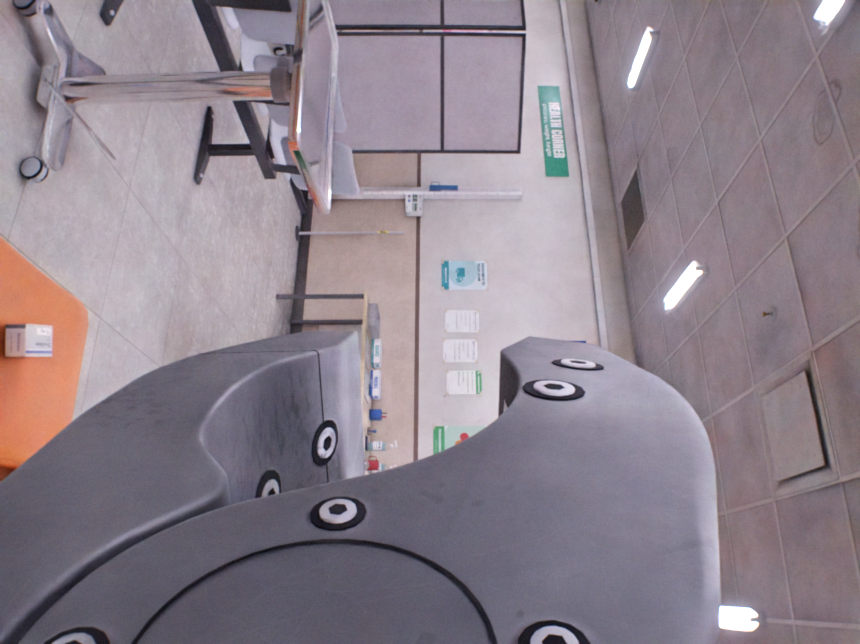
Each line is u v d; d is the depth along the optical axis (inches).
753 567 133.26
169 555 1.98
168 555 1.98
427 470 2.50
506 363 4.06
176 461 2.54
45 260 79.86
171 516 2.19
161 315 115.91
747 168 136.81
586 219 239.52
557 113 259.63
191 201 130.17
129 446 2.64
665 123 187.40
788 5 117.17
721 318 151.09
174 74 76.55
